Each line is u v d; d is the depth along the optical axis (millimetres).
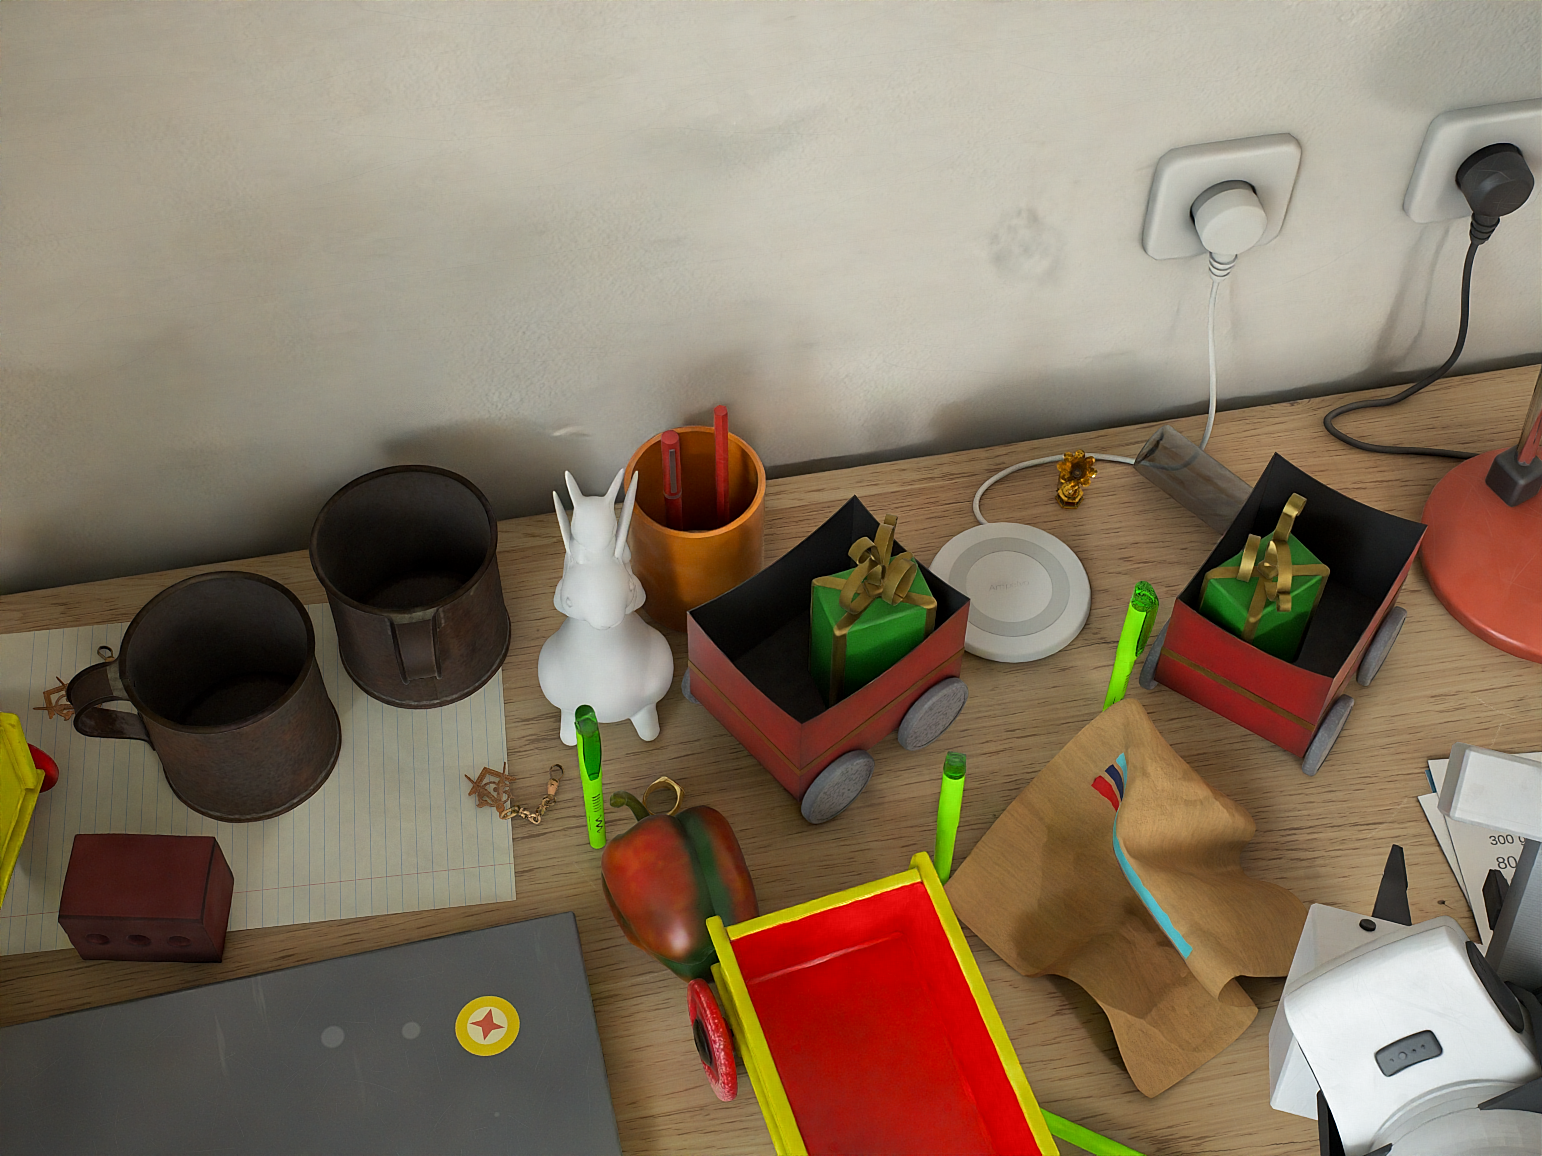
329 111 1085
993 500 1363
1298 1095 800
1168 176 1225
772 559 1336
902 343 1314
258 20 1033
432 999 1141
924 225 1234
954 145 1188
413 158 1121
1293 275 1333
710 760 1254
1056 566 1320
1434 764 1253
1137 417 1419
